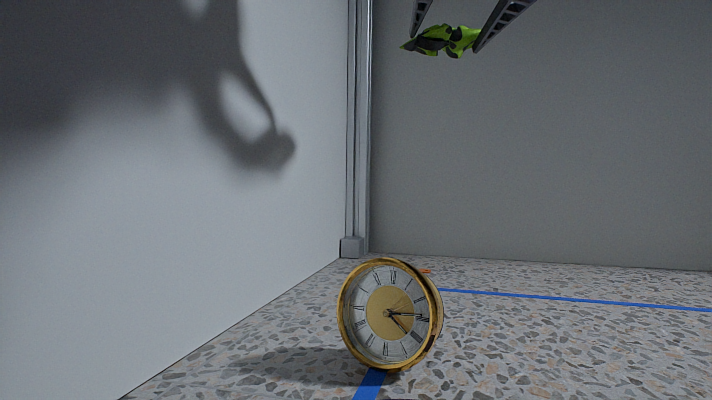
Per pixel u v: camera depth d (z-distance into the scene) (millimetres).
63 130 265
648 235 785
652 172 778
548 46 806
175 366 368
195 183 394
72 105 270
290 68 591
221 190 436
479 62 837
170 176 361
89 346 288
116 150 305
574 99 801
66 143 267
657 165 775
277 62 552
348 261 810
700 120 756
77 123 274
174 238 368
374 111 890
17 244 240
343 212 861
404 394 327
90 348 289
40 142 251
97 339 294
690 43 753
